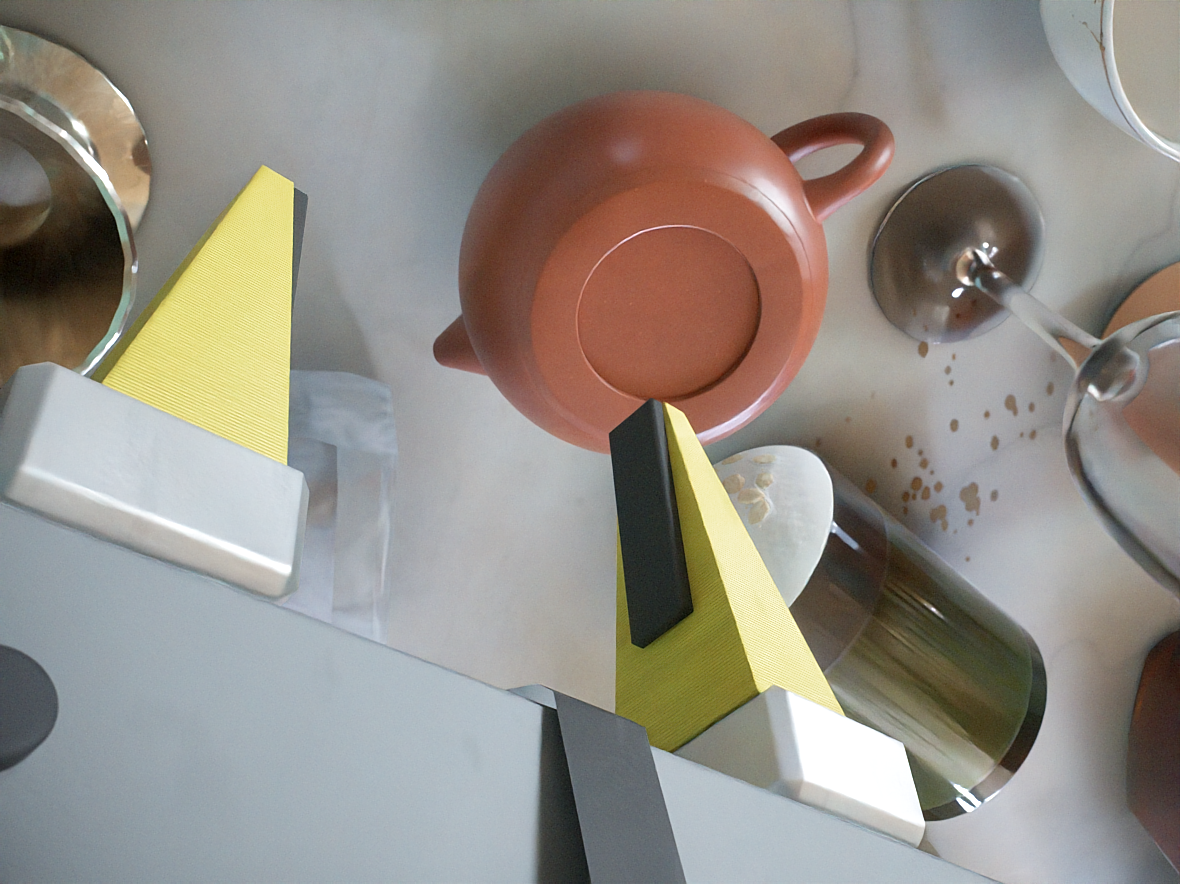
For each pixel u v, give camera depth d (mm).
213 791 69
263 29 326
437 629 411
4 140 310
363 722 78
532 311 288
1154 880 561
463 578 406
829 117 334
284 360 109
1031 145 398
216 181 337
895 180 391
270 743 73
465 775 81
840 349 410
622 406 304
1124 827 542
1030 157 400
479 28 339
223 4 321
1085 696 504
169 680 71
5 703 62
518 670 426
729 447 413
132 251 269
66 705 66
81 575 71
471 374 379
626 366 302
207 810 68
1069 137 401
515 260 286
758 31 360
